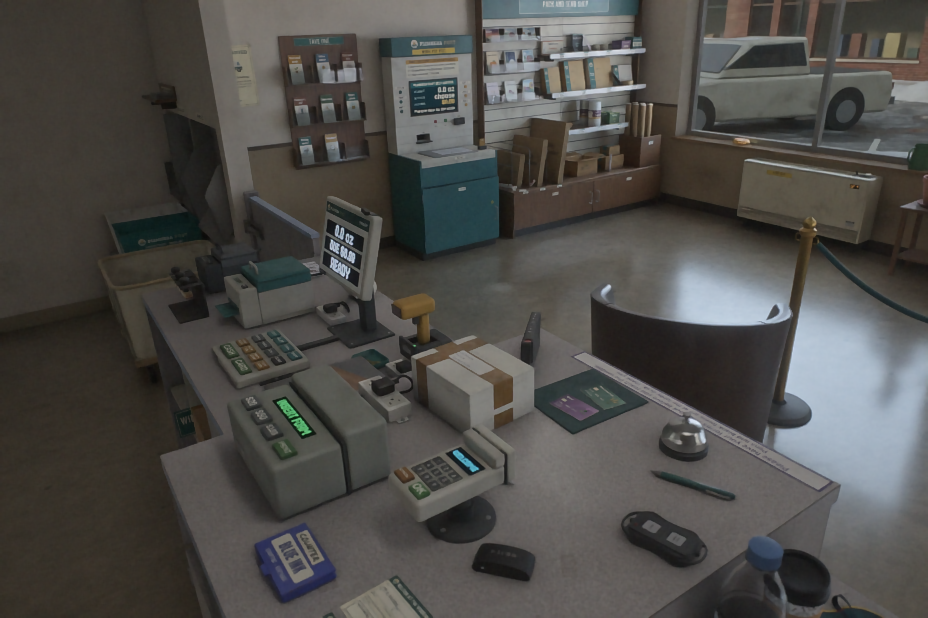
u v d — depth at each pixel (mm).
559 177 6111
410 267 5409
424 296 1934
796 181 5614
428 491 933
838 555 2403
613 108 6897
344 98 5250
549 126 6137
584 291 4821
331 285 2564
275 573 925
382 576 936
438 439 1243
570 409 1317
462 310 4564
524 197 5940
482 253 5688
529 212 6029
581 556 961
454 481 960
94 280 4657
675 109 6698
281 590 896
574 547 977
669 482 1108
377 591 911
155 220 4355
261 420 1115
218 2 3219
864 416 3226
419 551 979
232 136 3449
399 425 1290
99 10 4189
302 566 935
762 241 5772
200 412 2135
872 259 5272
